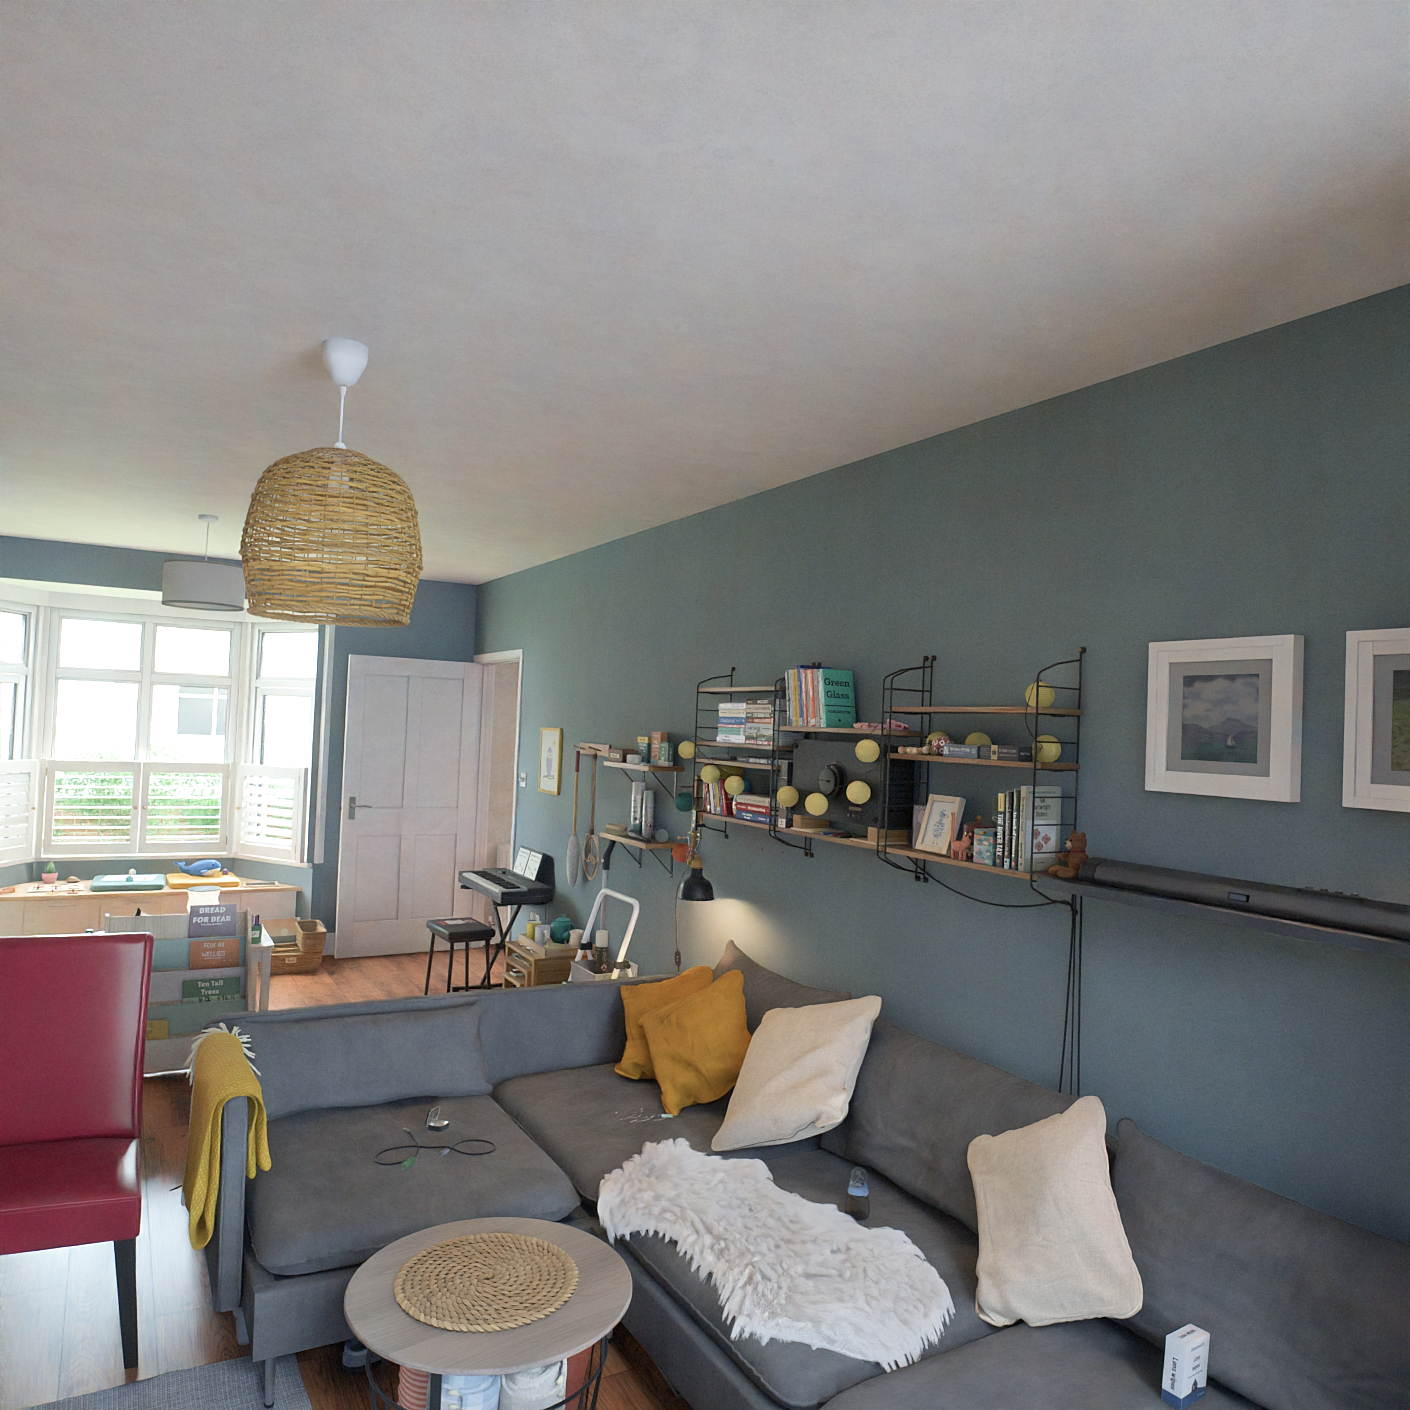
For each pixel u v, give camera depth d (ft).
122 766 22.221
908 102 5.041
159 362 9.333
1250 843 7.485
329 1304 7.827
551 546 18.500
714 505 14.524
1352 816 6.864
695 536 15.085
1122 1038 8.347
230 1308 8.103
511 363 9.041
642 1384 8.251
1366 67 4.583
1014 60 4.682
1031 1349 6.685
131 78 5.060
